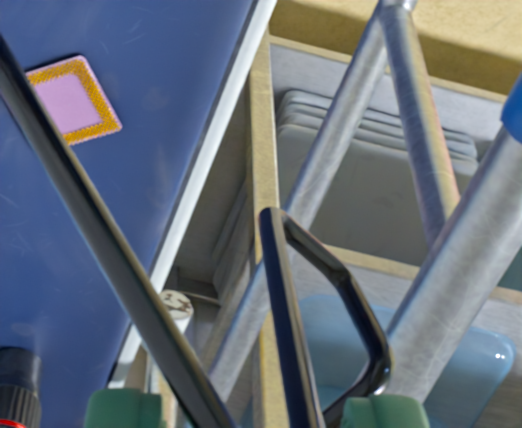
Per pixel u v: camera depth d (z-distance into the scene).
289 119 1.325
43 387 0.715
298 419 0.195
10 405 0.657
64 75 0.582
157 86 0.587
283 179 1.337
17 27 0.571
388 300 1.076
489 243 0.338
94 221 0.192
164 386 0.772
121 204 0.633
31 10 0.566
